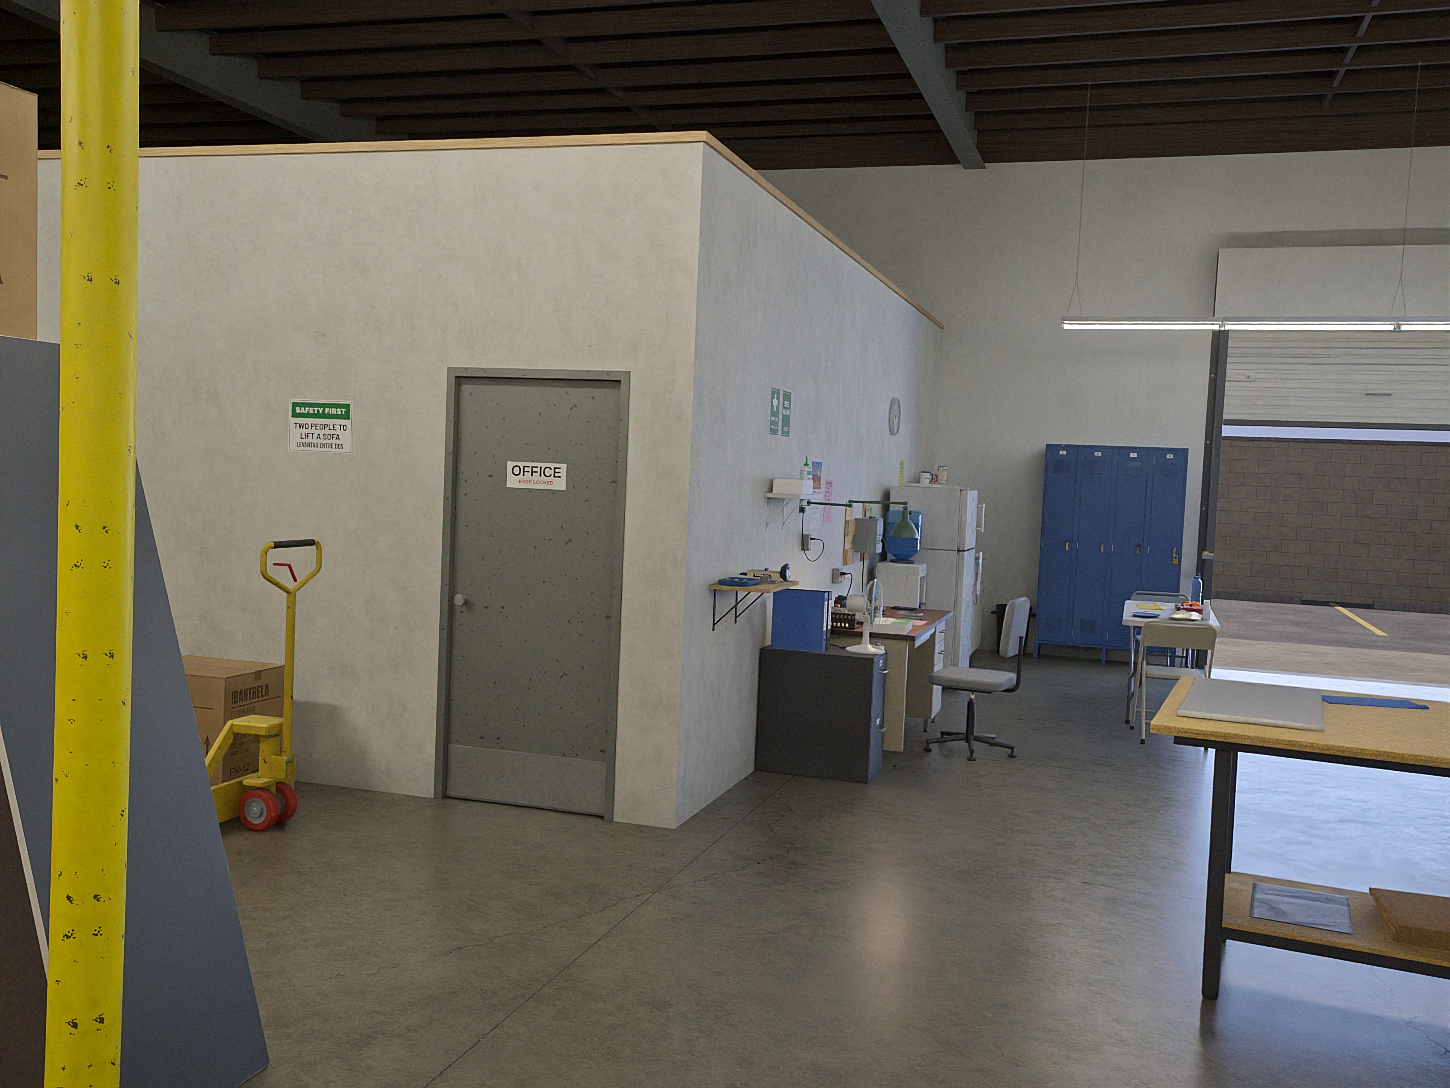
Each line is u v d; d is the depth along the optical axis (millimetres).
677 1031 3817
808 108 11955
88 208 2157
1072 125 11876
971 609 10572
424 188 6166
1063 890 5290
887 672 7355
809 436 7885
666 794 5926
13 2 9045
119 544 2218
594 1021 3861
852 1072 3609
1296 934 4142
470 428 6180
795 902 4990
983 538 12573
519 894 4949
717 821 6077
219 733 5804
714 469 6169
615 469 5968
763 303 6787
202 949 3378
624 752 5979
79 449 2178
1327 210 11577
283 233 6404
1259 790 7222
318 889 4921
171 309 6615
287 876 5057
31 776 3007
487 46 10882
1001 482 12501
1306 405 11619
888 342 10090
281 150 6364
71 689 2202
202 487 6605
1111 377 12165
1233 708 4251
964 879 5371
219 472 6571
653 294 5847
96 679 2207
